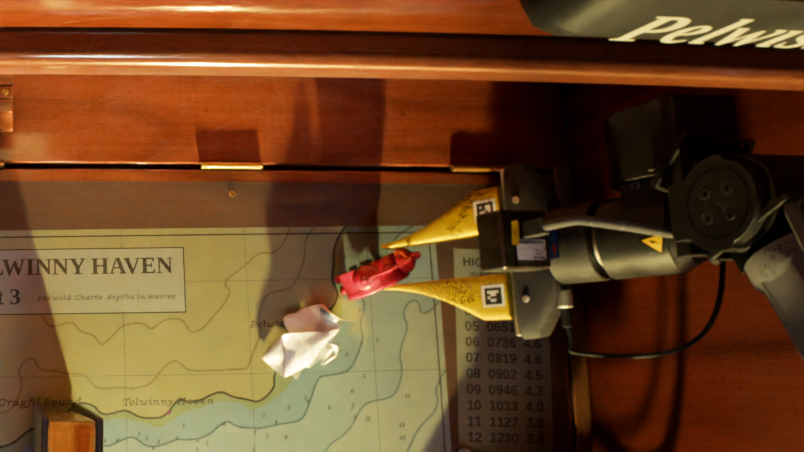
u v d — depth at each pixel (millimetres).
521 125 759
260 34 186
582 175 738
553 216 548
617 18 126
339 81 767
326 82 766
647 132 491
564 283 556
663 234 467
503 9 171
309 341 701
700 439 595
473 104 763
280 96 765
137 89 767
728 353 570
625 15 125
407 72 189
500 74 189
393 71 189
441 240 640
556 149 756
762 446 538
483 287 601
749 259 412
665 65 185
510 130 759
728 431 569
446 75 190
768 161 406
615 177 514
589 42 186
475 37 186
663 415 634
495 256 516
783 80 187
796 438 511
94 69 190
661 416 636
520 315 573
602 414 708
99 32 187
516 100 763
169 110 763
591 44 186
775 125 530
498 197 593
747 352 553
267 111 763
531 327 567
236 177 754
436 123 760
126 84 767
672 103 470
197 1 171
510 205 581
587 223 469
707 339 590
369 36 186
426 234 647
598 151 715
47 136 761
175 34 186
